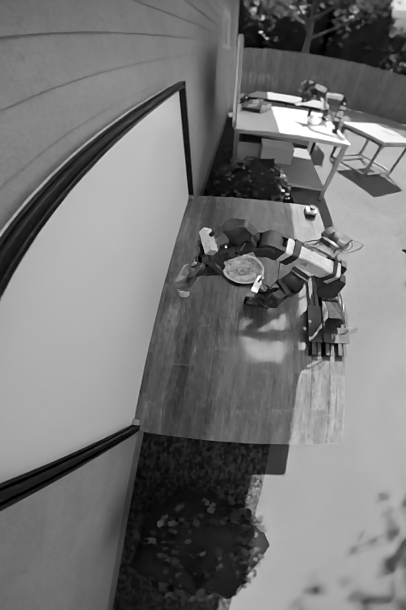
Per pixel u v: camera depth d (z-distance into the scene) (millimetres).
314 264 568
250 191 1757
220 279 1113
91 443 484
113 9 246
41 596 252
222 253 623
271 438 782
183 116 844
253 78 4745
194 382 899
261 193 1736
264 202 1376
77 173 301
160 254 972
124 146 457
